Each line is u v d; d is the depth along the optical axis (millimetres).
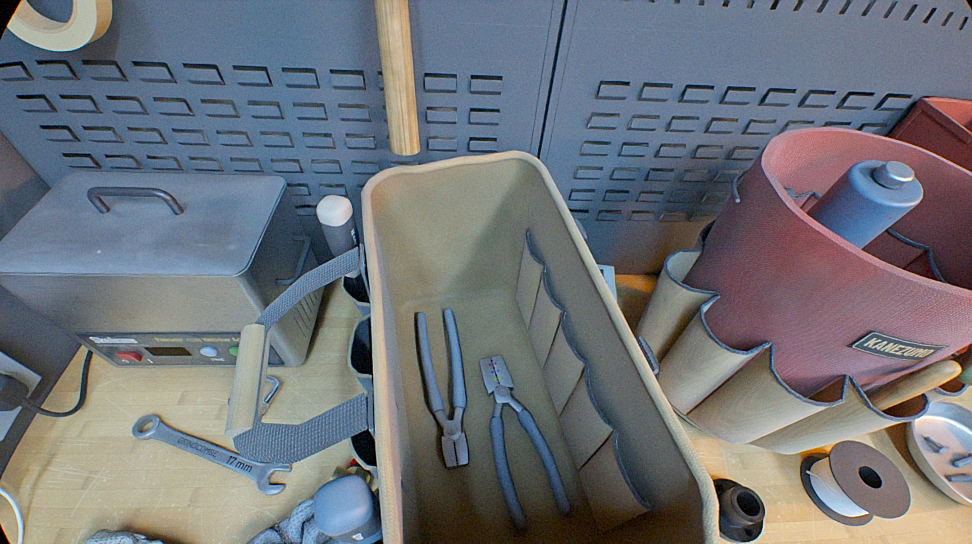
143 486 465
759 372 383
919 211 414
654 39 423
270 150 502
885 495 458
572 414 455
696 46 430
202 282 412
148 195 418
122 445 492
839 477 468
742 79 460
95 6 337
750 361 409
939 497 511
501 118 484
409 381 566
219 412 526
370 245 371
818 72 458
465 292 667
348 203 399
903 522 490
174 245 411
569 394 469
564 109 479
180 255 405
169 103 445
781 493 505
